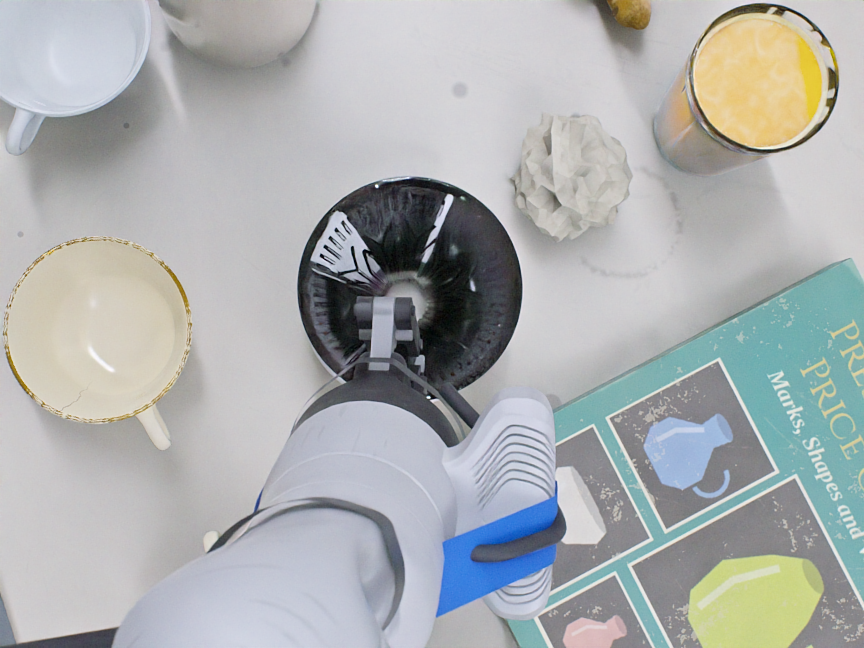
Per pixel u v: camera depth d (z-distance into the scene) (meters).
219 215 0.706
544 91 0.722
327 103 0.714
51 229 0.700
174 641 0.290
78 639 0.374
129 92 0.709
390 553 0.363
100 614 0.686
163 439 0.639
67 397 0.653
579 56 0.725
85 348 0.689
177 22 0.660
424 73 0.719
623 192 0.673
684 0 0.731
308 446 0.445
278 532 0.328
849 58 0.734
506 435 0.460
